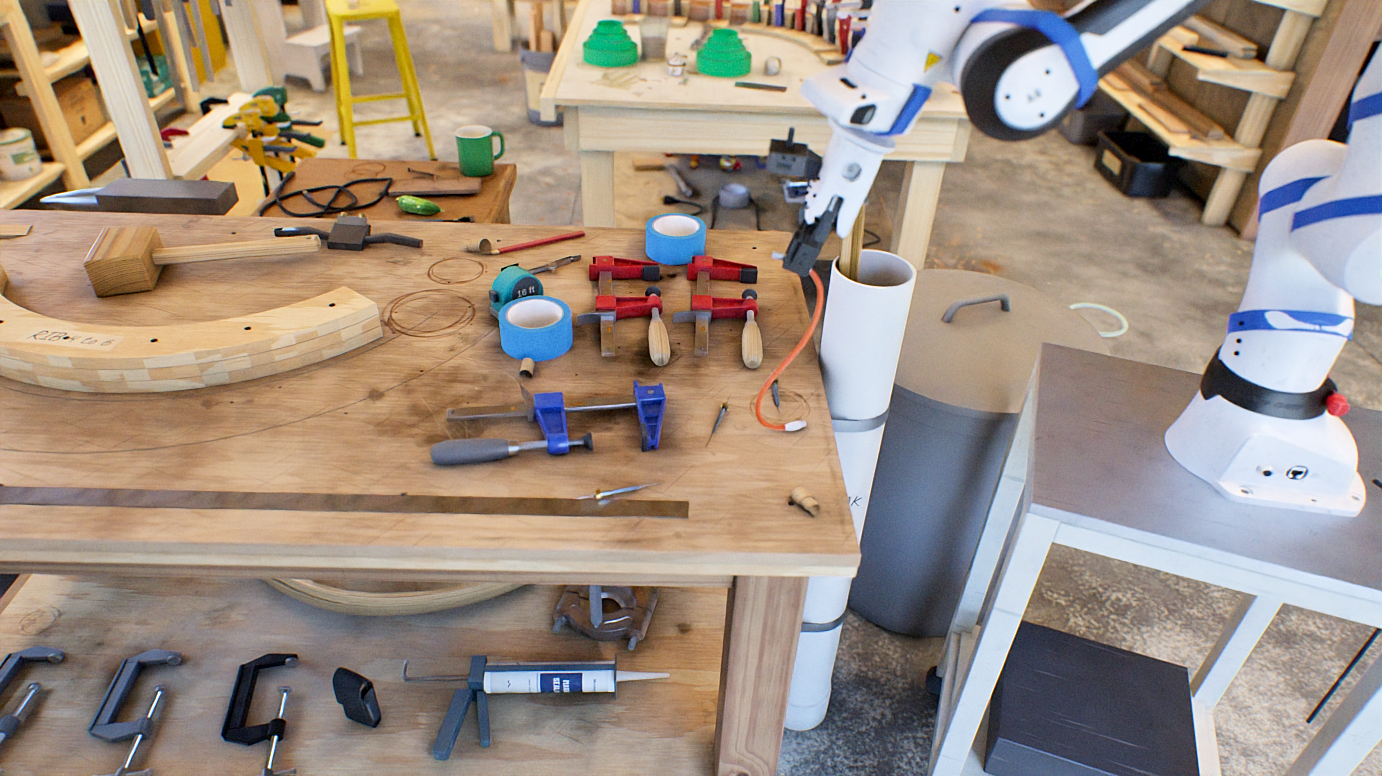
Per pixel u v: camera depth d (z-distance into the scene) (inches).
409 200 71.89
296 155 110.53
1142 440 45.45
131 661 58.95
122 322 50.76
